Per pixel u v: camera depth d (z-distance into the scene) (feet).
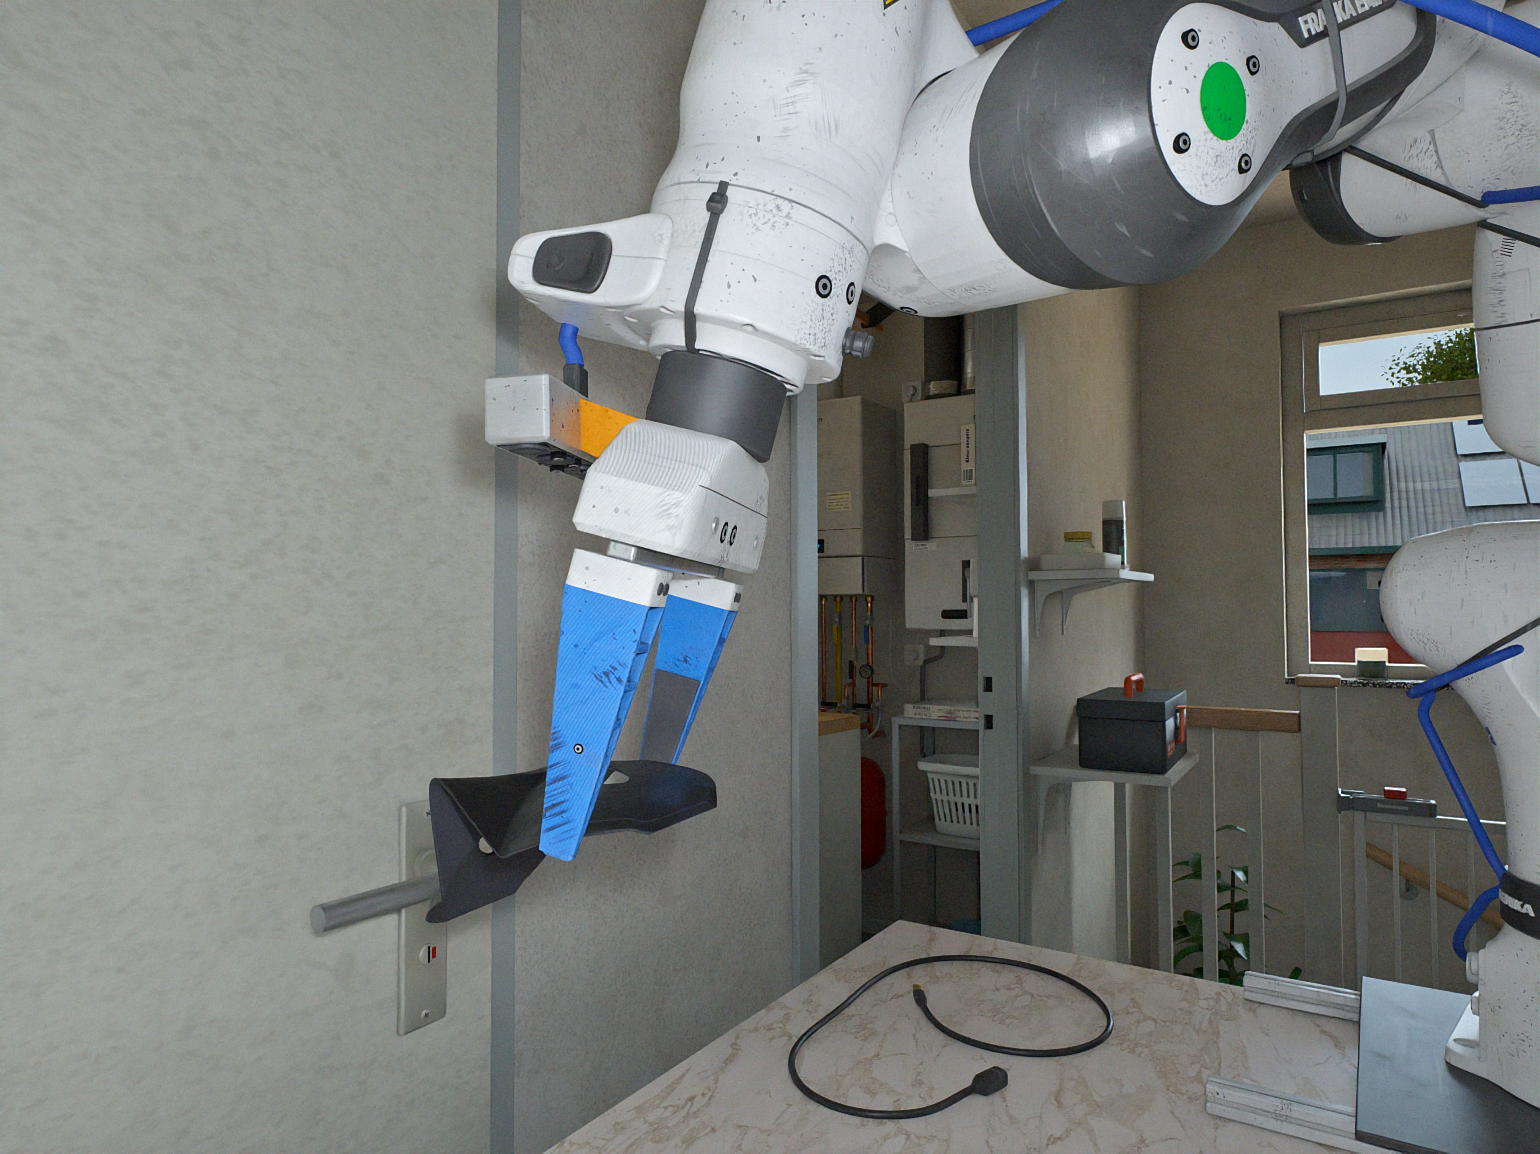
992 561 6.439
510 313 2.545
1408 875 8.563
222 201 1.853
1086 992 2.799
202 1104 1.787
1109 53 0.946
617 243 1.133
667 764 1.302
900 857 10.416
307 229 2.003
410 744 2.193
